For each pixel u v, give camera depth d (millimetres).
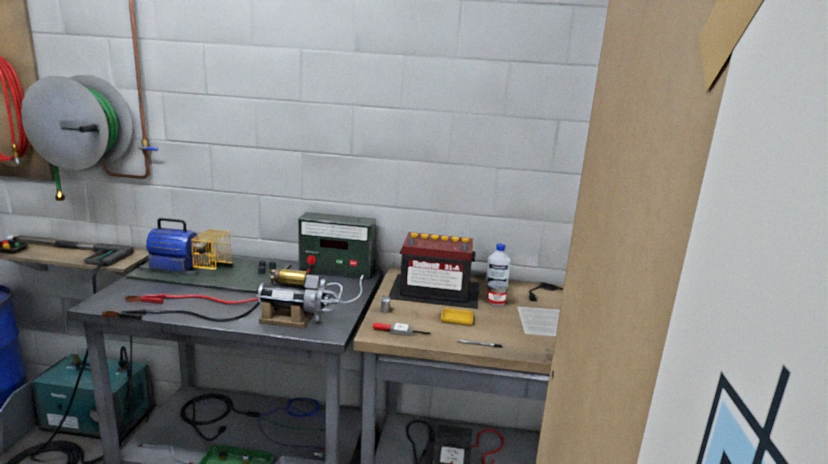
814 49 113
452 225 2271
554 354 401
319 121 2210
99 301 1946
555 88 2047
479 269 2314
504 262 2153
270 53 2152
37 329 2739
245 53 2166
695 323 159
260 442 2284
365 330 1814
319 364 2573
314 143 2242
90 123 2128
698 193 167
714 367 144
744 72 144
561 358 371
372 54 2102
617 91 285
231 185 2352
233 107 2241
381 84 2131
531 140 2119
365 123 2187
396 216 2292
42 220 2537
